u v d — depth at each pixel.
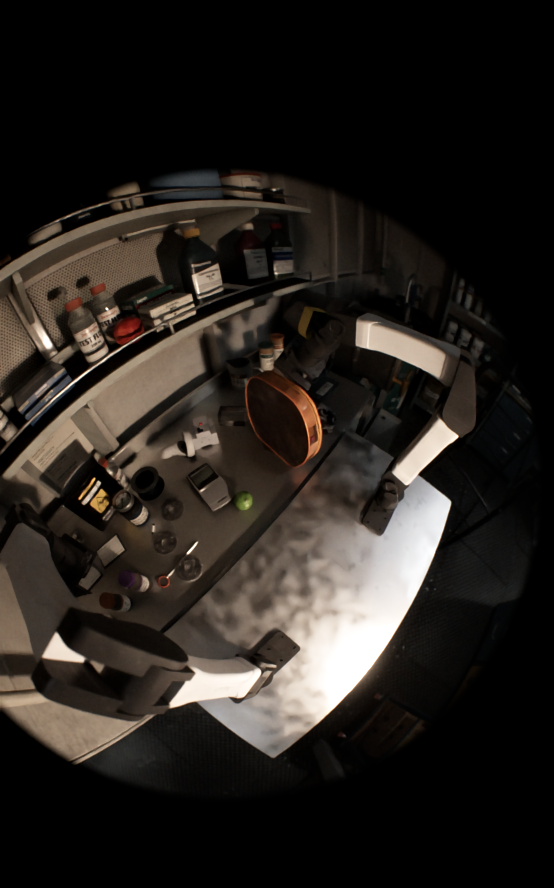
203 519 0.664
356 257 1.066
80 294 0.410
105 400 0.714
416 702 0.718
